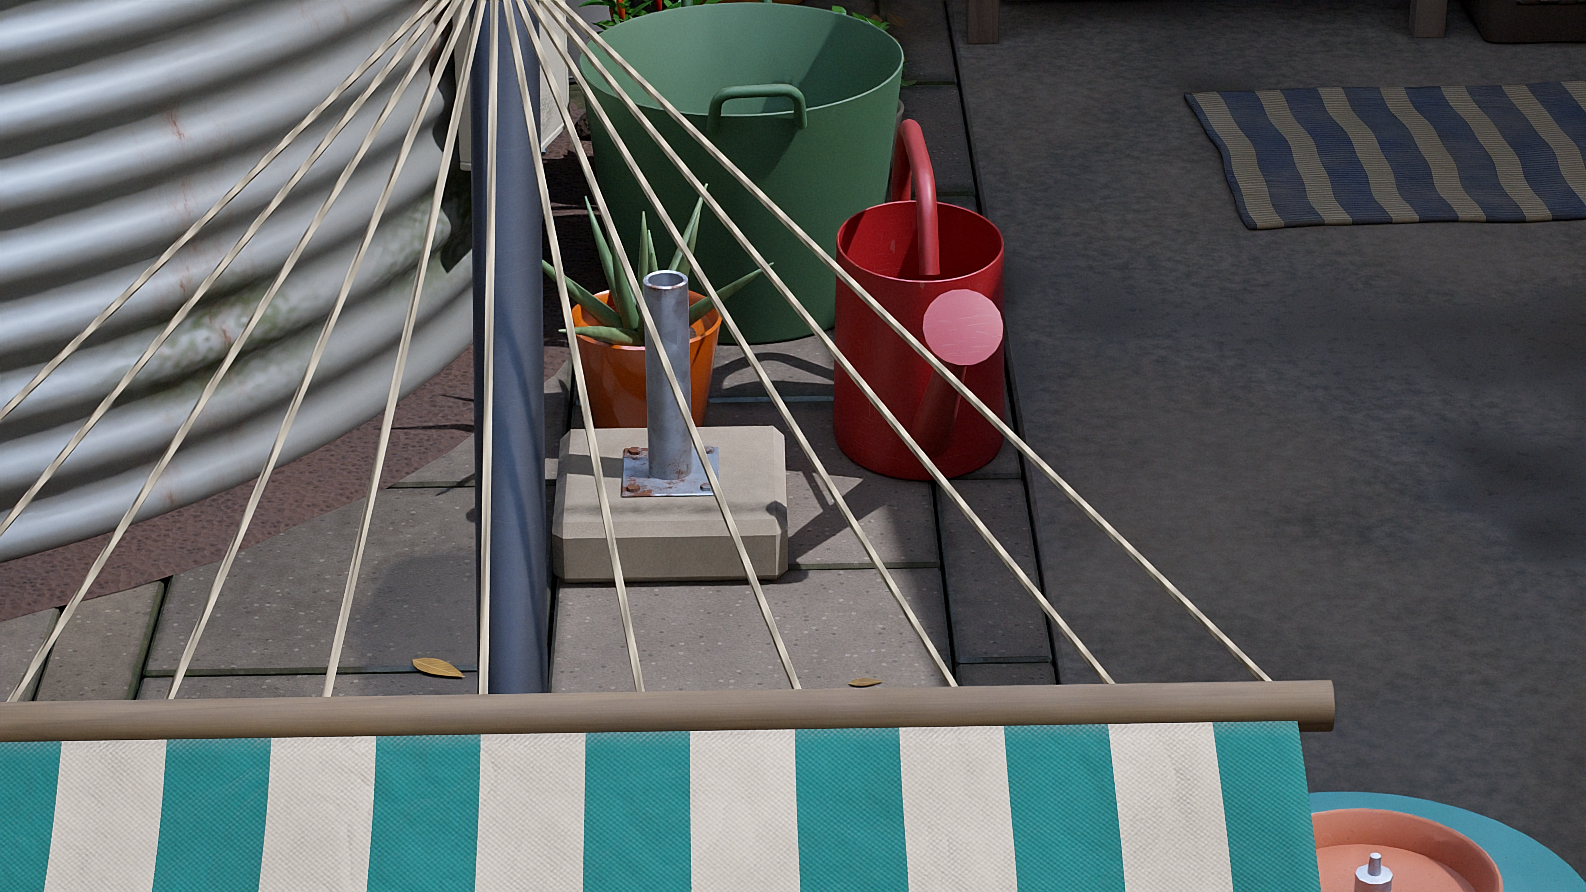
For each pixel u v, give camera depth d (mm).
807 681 3526
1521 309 4298
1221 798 1872
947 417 3772
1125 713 1906
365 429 4023
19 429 3707
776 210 2031
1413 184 4637
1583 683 3507
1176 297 4338
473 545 3785
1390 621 3621
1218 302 4324
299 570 3739
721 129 4071
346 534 3810
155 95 3653
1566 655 3557
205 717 1902
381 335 4019
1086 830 1860
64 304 3683
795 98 4036
